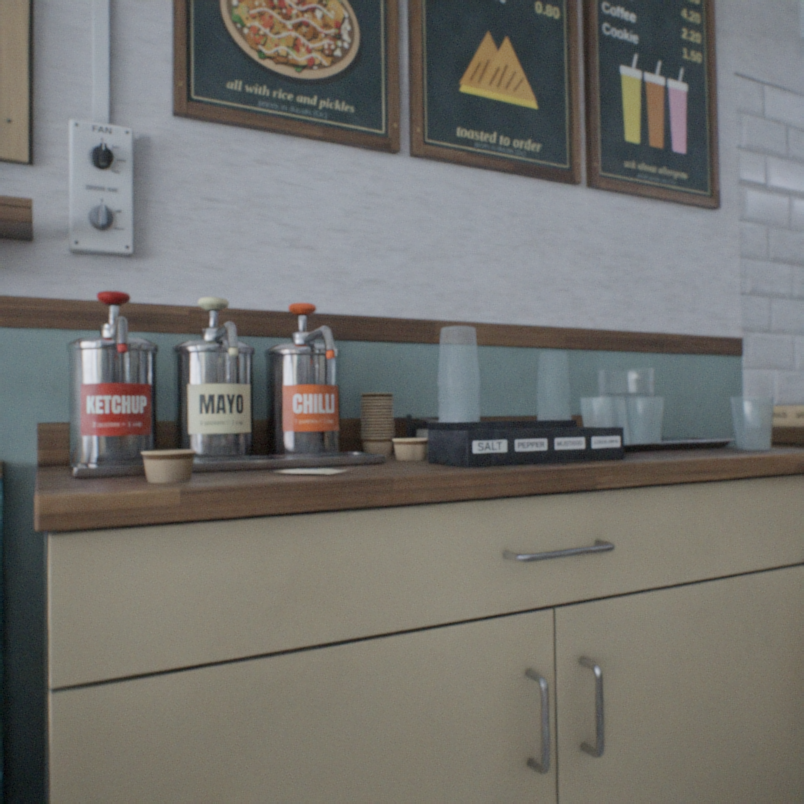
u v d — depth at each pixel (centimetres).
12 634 110.5
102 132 115.0
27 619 111.5
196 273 124.9
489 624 93.5
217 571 77.7
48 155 114.7
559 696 98.5
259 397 129.5
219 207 127.1
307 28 134.3
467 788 91.3
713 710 112.3
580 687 100.2
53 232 114.7
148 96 122.1
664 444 133.1
